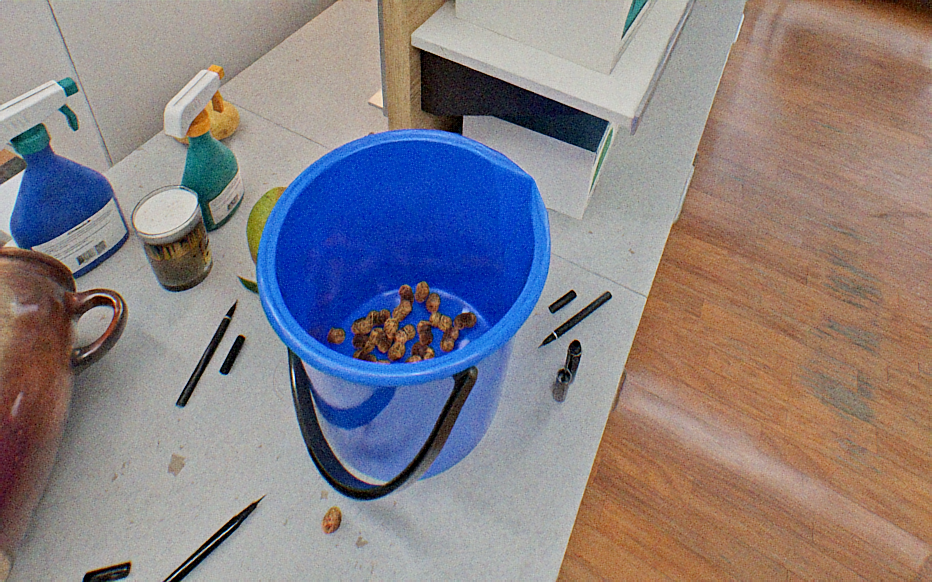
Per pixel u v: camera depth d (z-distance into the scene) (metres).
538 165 0.931
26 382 0.579
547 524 0.648
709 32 1.391
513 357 0.780
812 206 2.140
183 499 0.642
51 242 0.767
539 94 0.807
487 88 0.842
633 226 0.955
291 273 0.635
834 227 2.076
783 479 1.475
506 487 0.670
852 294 1.880
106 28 0.965
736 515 1.411
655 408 1.574
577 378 0.766
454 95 0.877
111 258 0.844
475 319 0.793
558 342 0.800
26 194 0.738
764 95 2.597
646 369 1.650
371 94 1.143
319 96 1.127
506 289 0.736
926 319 1.836
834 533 1.403
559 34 0.791
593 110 0.749
